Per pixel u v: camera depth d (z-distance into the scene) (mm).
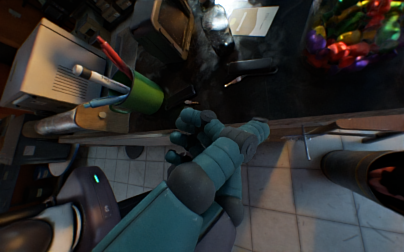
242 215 63
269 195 989
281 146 1010
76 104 621
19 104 625
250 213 1025
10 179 1742
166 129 274
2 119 2013
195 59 271
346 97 154
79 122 391
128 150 1796
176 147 1465
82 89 652
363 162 520
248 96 207
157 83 313
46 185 2142
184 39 273
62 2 2343
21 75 521
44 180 2403
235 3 250
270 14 214
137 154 1699
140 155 1708
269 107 190
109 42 2703
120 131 500
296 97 177
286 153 987
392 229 708
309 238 849
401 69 138
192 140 127
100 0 2351
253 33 221
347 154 666
